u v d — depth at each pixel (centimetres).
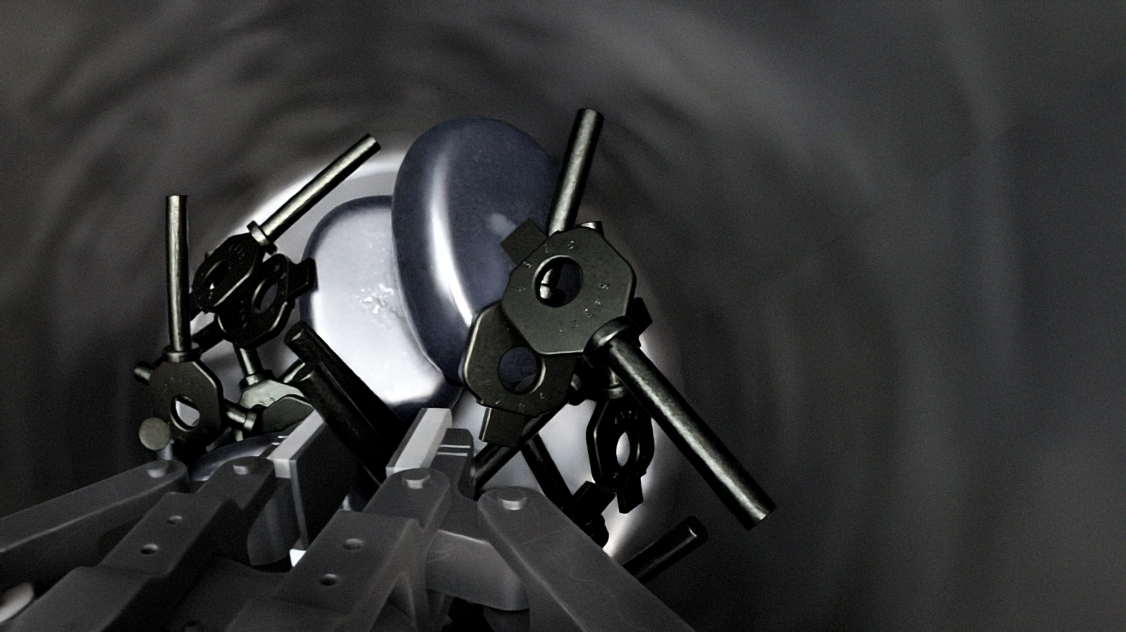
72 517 8.6
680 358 21.5
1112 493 5.5
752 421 16.2
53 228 15.5
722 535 16.3
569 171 16.5
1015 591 6.5
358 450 14.1
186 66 15.9
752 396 16.2
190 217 20.9
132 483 10.0
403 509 10.2
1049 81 6.0
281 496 11.6
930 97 8.1
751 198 14.2
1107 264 5.7
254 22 15.8
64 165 14.9
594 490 17.4
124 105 15.4
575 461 21.9
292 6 15.8
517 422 16.4
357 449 14.1
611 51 15.1
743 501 12.1
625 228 21.7
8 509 14.1
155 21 13.9
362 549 8.1
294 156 22.4
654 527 21.1
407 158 17.4
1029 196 6.8
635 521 21.6
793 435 13.9
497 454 18.0
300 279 18.3
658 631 7.4
